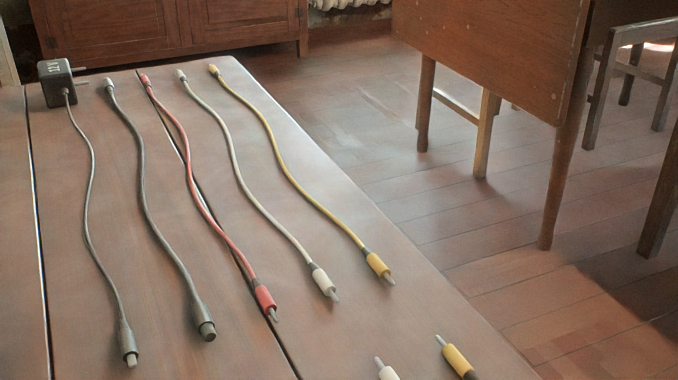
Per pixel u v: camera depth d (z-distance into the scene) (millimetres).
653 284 1645
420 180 2109
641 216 1919
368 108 2624
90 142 692
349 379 402
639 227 1868
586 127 2263
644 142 2345
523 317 1537
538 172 2154
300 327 443
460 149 2302
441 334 436
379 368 410
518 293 1613
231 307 461
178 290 477
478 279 1662
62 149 678
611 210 1948
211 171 636
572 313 1550
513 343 1462
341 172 633
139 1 2706
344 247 524
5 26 2938
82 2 2615
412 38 1966
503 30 1562
